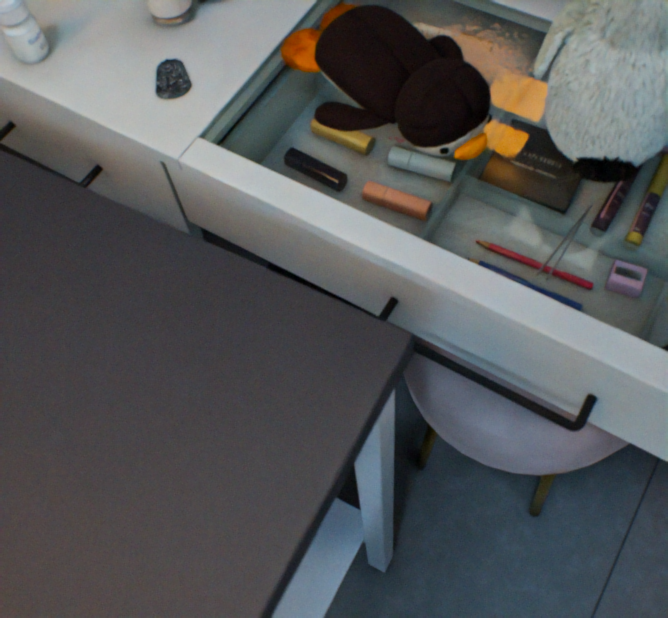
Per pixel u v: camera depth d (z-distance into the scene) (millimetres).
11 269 578
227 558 461
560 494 1285
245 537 467
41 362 536
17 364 537
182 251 575
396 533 1271
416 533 1269
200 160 705
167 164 738
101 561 465
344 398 508
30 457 502
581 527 1257
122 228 590
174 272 567
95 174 835
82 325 549
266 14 798
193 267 568
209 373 524
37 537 475
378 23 689
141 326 546
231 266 566
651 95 578
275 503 476
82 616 450
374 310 745
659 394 573
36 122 838
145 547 468
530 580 1221
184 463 493
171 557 464
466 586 1223
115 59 779
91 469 495
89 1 827
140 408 514
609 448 895
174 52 779
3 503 488
